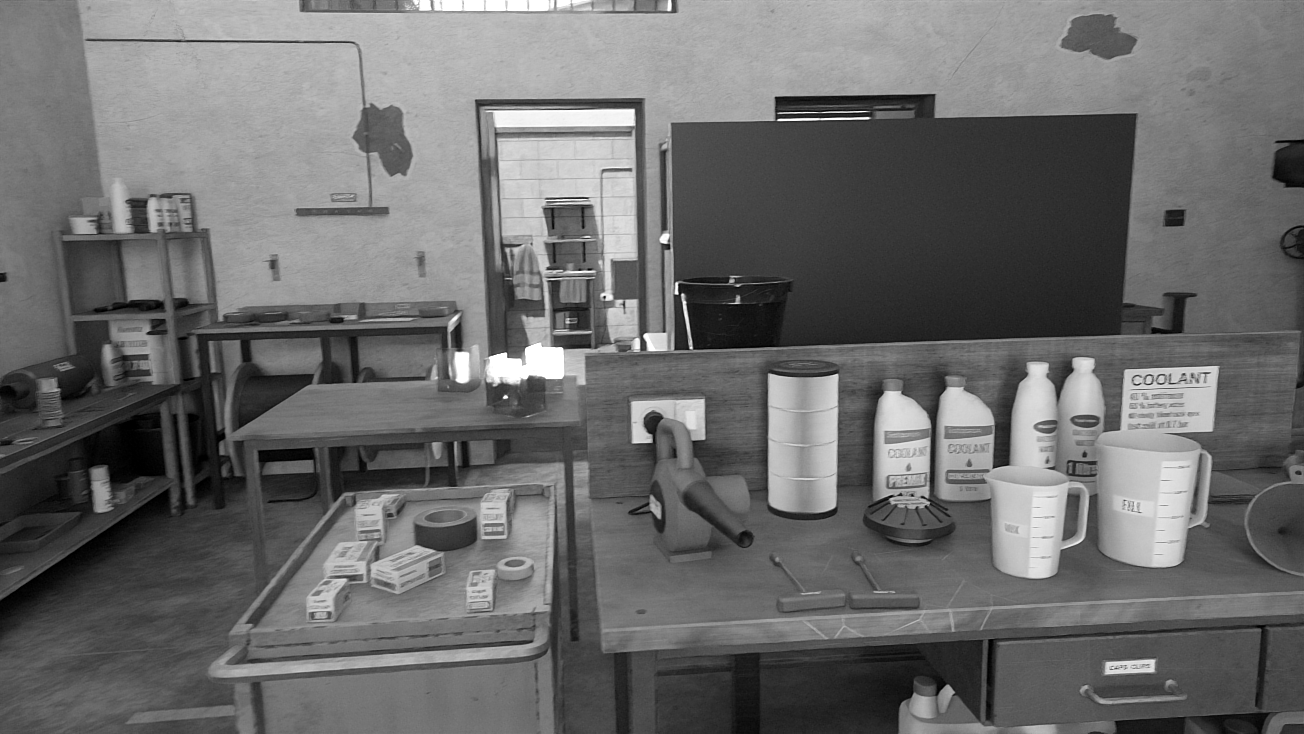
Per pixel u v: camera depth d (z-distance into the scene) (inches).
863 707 101.56
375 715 52.63
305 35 188.13
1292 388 74.43
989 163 112.54
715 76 197.06
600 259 396.83
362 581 58.65
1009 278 115.19
